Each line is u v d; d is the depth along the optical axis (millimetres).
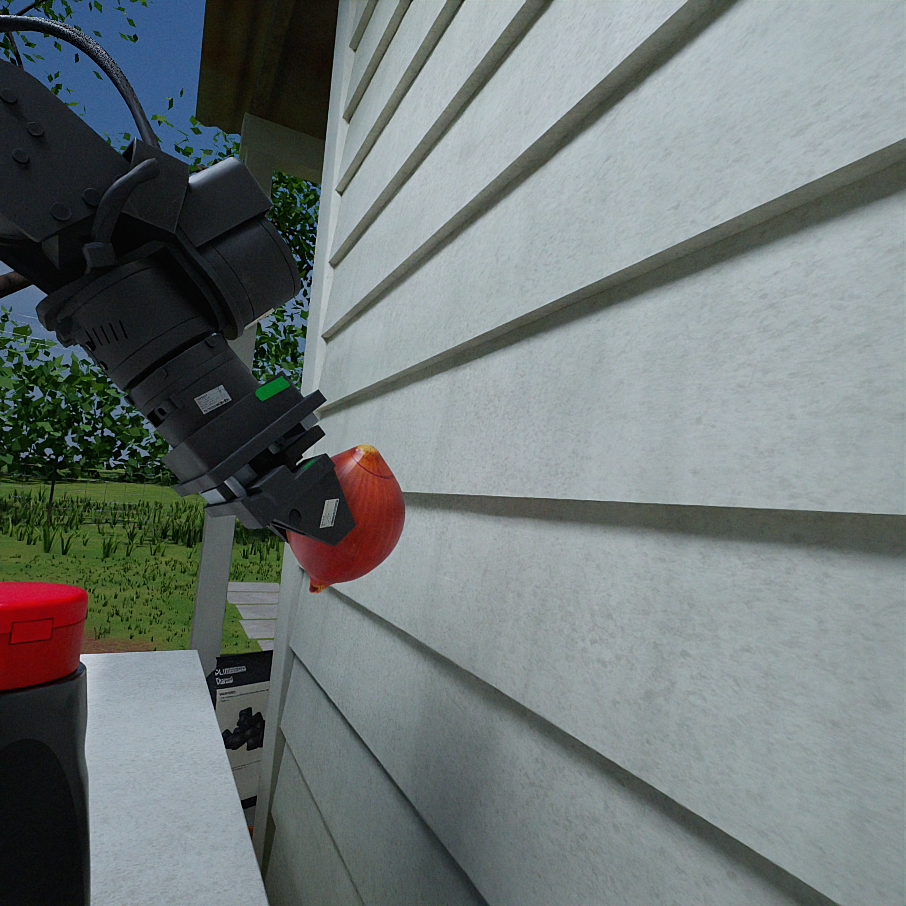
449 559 445
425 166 594
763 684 211
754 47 248
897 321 186
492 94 471
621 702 267
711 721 226
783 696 204
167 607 4580
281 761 854
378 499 332
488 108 472
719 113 258
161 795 468
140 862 386
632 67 317
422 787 433
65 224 265
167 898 355
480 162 463
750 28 253
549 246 363
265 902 357
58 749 203
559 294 341
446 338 480
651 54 307
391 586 535
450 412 472
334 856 610
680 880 237
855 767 181
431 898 414
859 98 201
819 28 222
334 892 591
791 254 225
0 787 189
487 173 445
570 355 339
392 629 542
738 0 263
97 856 389
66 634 208
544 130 376
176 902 352
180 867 383
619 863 265
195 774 505
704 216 252
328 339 903
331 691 655
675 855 241
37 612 198
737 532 233
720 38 268
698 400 249
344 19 962
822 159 208
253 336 2030
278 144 2090
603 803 280
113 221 269
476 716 390
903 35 193
